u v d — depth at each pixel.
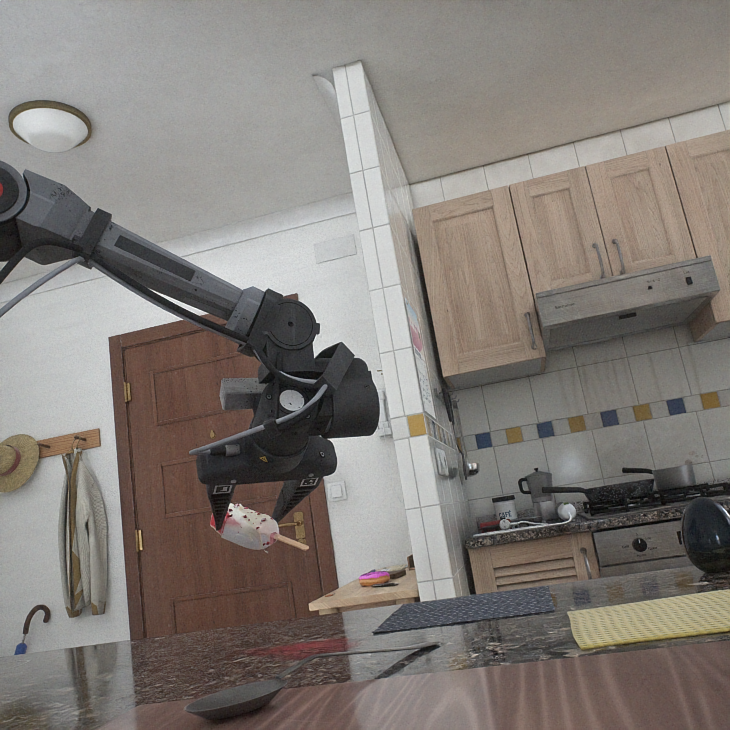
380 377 3.008
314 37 2.104
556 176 2.644
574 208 2.606
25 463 3.290
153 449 3.208
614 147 2.946
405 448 1.965
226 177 2.835
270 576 2.960
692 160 2.537
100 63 2.070
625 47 2.397
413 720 0.317
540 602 0.594
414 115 2.605
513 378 2.867
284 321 0.623
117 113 2.316
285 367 0.613
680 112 2.895
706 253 2.457
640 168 2.571
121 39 1.987
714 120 2.865
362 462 2.957
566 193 2.629
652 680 0.319
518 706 0.313
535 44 2.304
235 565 3.007
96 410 3.322
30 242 0.537
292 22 2.028
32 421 3.398
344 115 2.214
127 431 3.247
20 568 3.262
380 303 2.065
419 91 2.461
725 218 2.465
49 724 0.432
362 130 2.188
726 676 0.308
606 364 2.788
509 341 2.576
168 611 3.042
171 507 3.131
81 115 2.271
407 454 1.960
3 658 0.815
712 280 2.293
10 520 3.324
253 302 0.616
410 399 1.988
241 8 1.943
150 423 3.237
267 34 2.060
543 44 2.310
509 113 2.695
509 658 0.412
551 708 0.302
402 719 0.321
